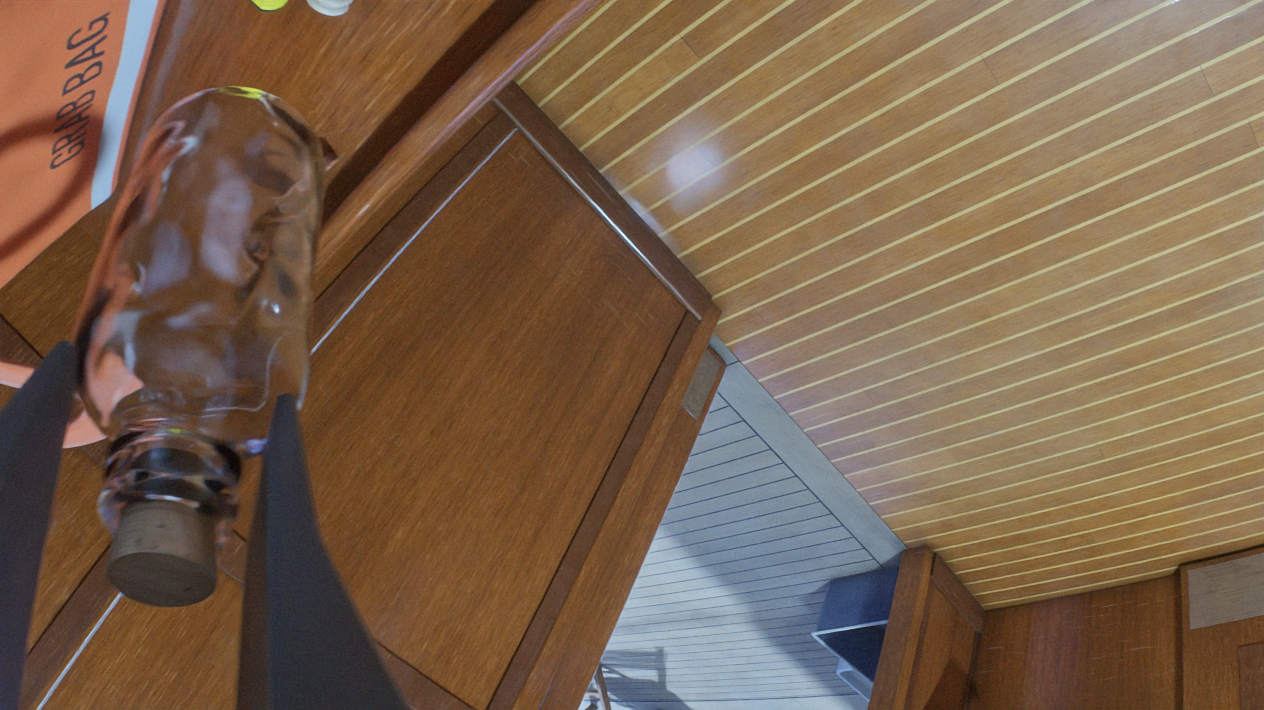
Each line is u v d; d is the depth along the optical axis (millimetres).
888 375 1579
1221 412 1319
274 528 93
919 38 1100
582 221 1434
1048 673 1733
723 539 2203
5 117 300
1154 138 1050
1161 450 1437
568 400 1282
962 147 1194
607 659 3142
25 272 765
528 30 285
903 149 1237
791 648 2530
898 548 1955
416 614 988
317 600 88
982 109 1137
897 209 1317
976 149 1187
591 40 1300
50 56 302
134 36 355
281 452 104
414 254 1166
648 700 3332
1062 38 1012
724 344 1684
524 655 1071
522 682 1054
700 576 2392
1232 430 1334
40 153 363
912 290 1419
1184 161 1051
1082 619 1771
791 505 1986
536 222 1356
